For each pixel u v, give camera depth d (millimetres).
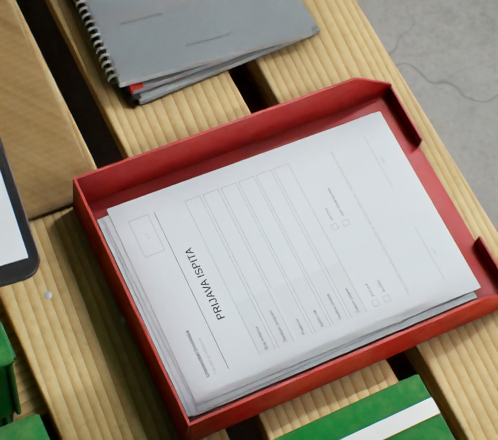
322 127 1257
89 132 1392
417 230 1212
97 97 1250
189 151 1190
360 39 1314
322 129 1256
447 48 1498
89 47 1271
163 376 1068
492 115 1463
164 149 1163
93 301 1152
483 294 1196
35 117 1220
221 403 1115
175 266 1166
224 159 1228
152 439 1101
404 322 1170
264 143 1241
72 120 1232
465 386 1157
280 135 1247
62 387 1113
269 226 1196
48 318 1139
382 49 1311
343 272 1183
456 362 1166
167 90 1249
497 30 1518
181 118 1247
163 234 1179
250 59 1283
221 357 1132
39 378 1114
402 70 1476
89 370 1122
